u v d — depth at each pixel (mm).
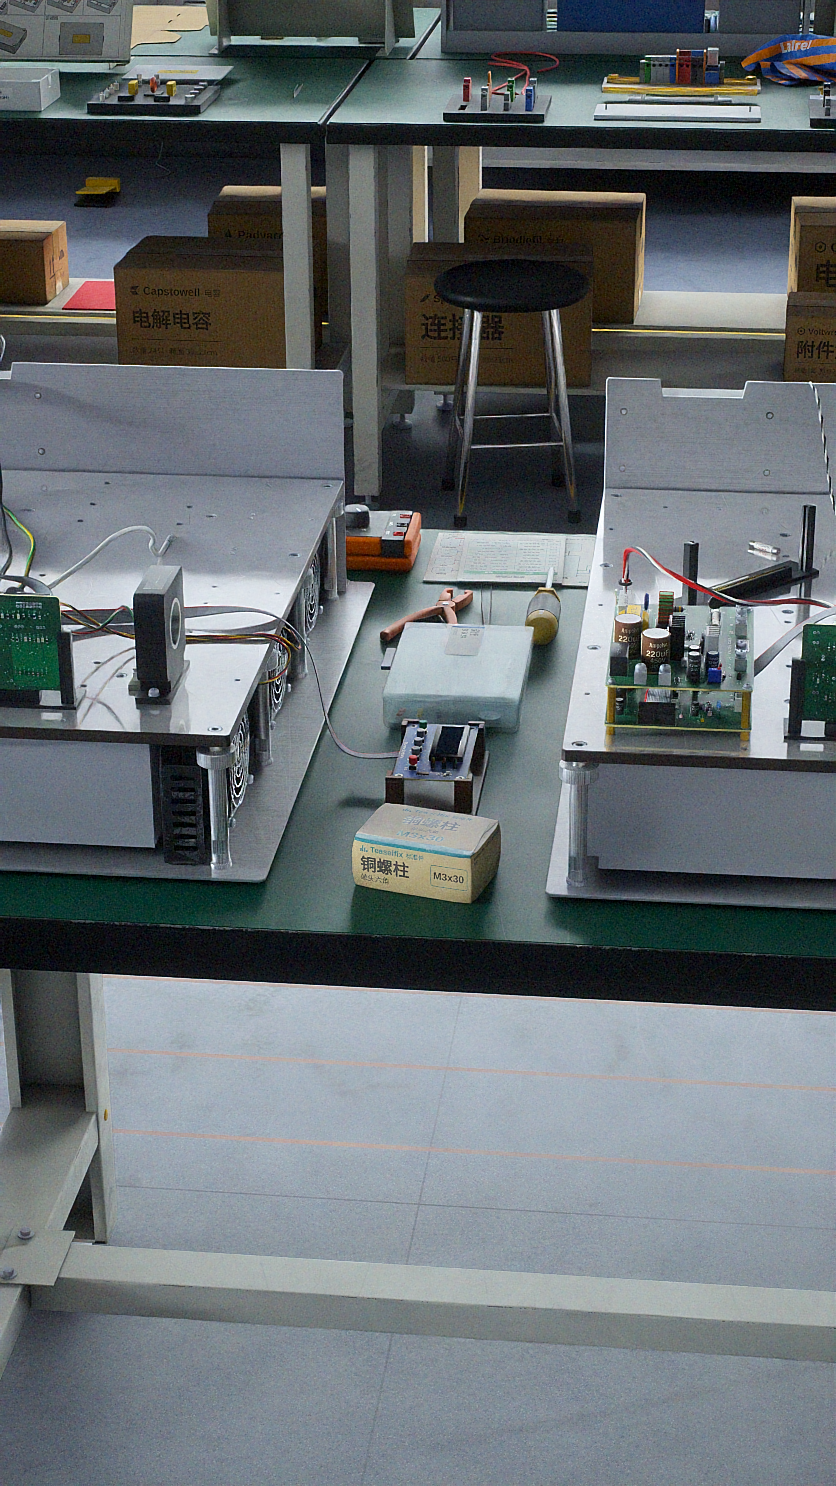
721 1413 2690
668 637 1965
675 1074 3294
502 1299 2539
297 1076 3296
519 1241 2969
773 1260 2932
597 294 5795
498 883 2028
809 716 1966
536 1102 3236
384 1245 2963
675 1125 3186
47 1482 2600
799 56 5311
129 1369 2763
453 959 1953
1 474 2489
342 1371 2757
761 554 2332
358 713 2330
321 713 2305
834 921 1968
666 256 7169
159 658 2023
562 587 2612
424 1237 2977
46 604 2001
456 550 2706
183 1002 3468
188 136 4938
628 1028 3398
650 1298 2539
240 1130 3183
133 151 8426
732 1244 2960
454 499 5321
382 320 5813
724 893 1989
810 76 5221
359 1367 2763
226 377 2505
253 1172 3100
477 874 1996
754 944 1936
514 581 2616
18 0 5447
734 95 5120
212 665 2106
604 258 5761
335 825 2123
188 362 5440
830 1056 3331
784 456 2472
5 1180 2731
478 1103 3235
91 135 4958
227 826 2023
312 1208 3031
